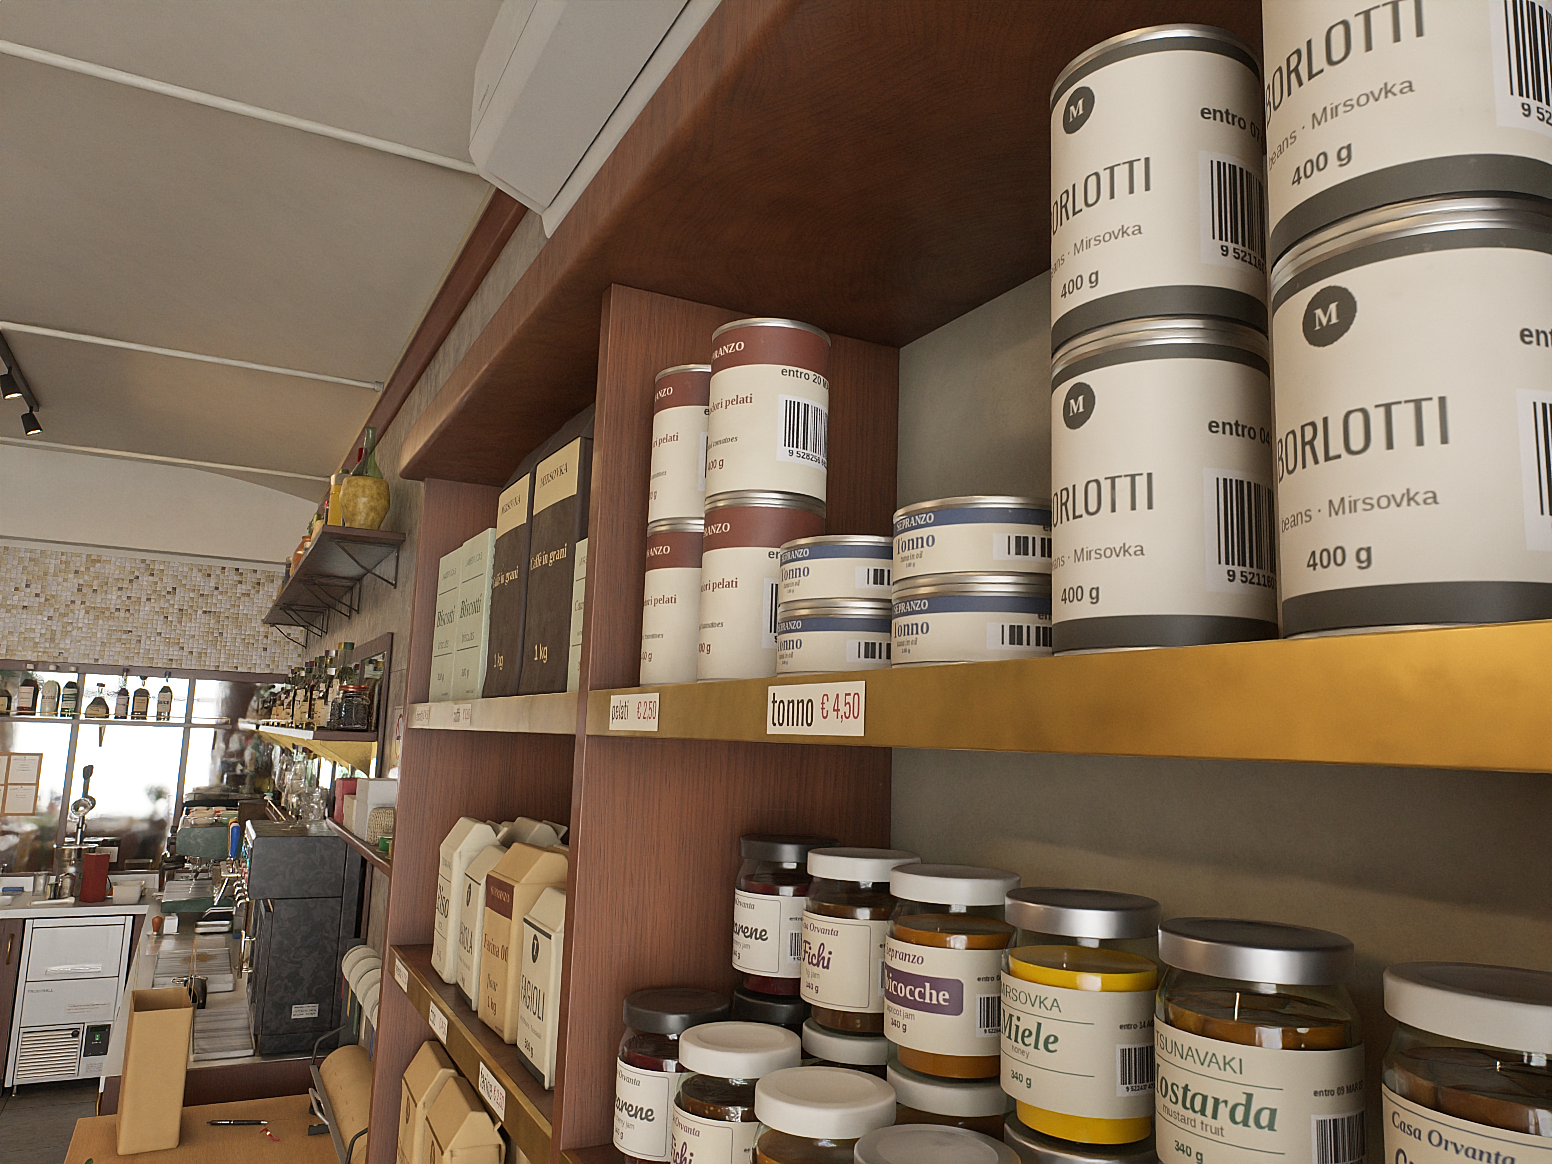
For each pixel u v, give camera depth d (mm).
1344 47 298
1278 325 316
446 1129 1124
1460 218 277
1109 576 359
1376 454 279
